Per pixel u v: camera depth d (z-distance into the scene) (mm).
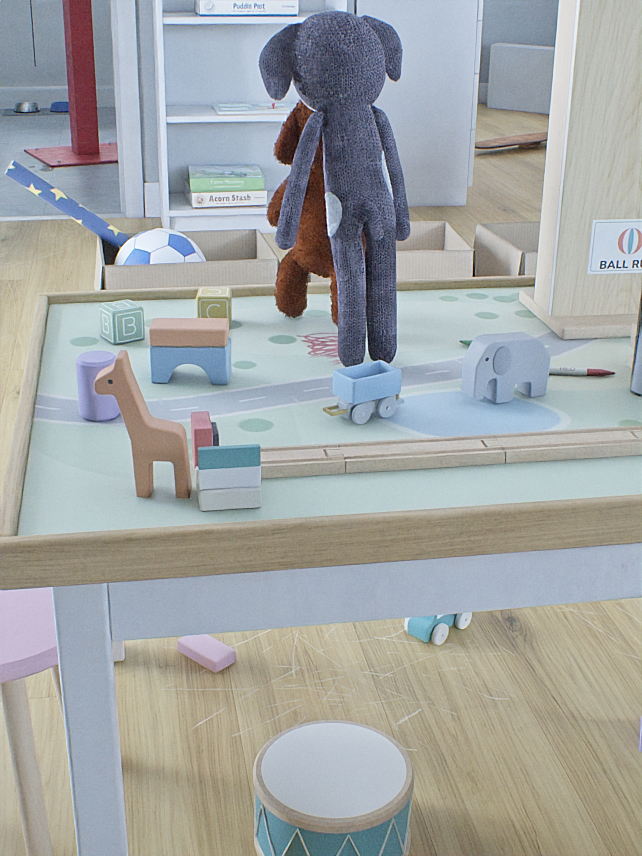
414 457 1013
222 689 1551
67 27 4985
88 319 1399
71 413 1125
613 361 1285
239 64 3936
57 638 944
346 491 976
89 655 953
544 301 1399
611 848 1284
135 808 1335
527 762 1420
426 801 1353
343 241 1217
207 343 1185
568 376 1239
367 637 1671
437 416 1131
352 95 1197
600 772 1403
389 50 1235
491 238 2807
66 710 972
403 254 2633
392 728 1479
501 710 1516
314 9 3905
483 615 1729
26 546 864
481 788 1375
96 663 958
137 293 1471
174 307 1447
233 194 3840
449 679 1578
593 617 1727
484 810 1340
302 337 1346
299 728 1317
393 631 1686
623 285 1379
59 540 868
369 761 1266
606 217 1341
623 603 1764
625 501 941
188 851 1273
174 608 964
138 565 886
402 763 1263
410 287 1530
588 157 1309
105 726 984
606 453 1045
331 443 1038
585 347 1327
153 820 1318
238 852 1273
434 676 1584
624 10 1249
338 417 1125
